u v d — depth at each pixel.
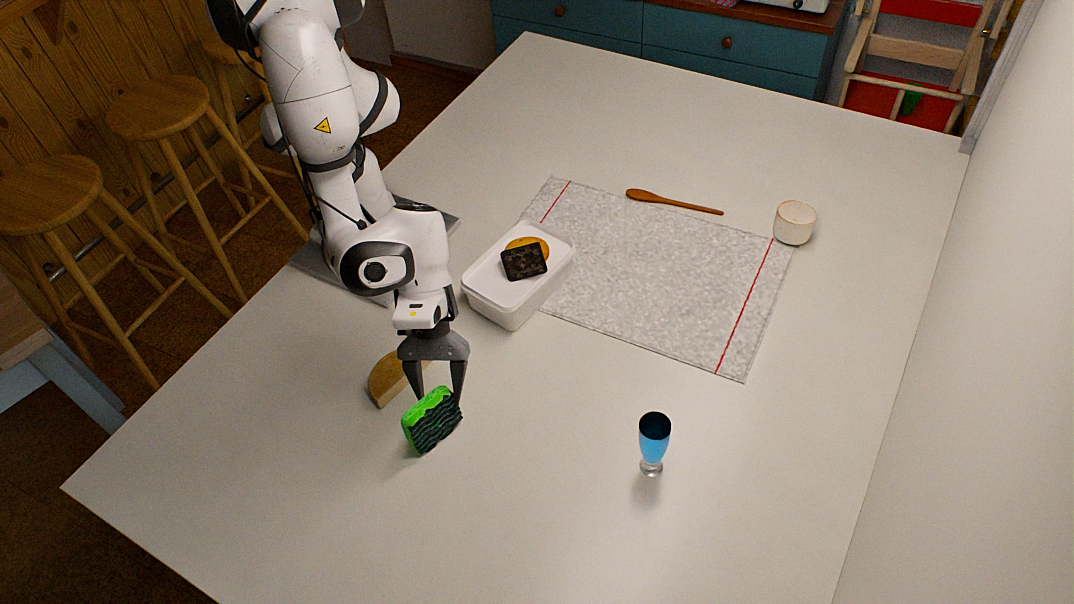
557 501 1.197
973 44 2.180
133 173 2.844
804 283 1.452
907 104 2.240
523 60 2.040
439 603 1.106
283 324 1.485
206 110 2.328
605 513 1.178
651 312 1.429
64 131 2.546
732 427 1.260
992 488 0.508
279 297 1.534
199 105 2.252
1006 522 0.452
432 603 1.107
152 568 2.094
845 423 1.248
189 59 2.919
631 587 1.100
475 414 1.315
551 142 1.797
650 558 1.126
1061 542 0.360
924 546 0.639
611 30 2.472
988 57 2.366
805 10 2.144
